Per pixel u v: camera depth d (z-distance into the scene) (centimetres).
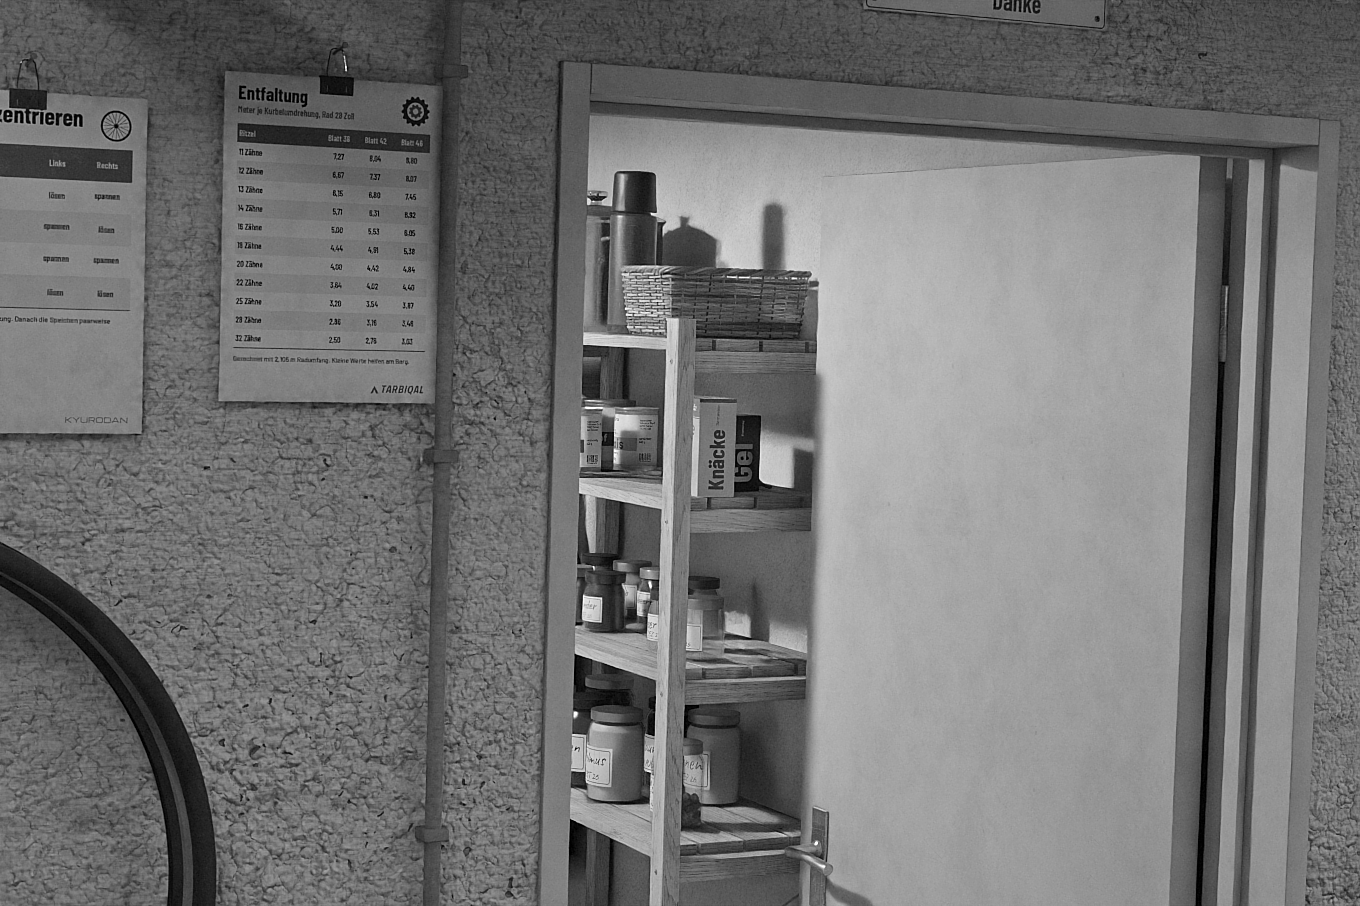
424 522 240.7
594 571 426.7
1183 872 303.2
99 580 227.3
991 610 336.6
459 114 239.7
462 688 243.6
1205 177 297.9
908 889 355.1
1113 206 312.5
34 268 221.7
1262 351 293.8
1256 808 295.1
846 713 370.5
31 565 214.4
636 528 467.7
